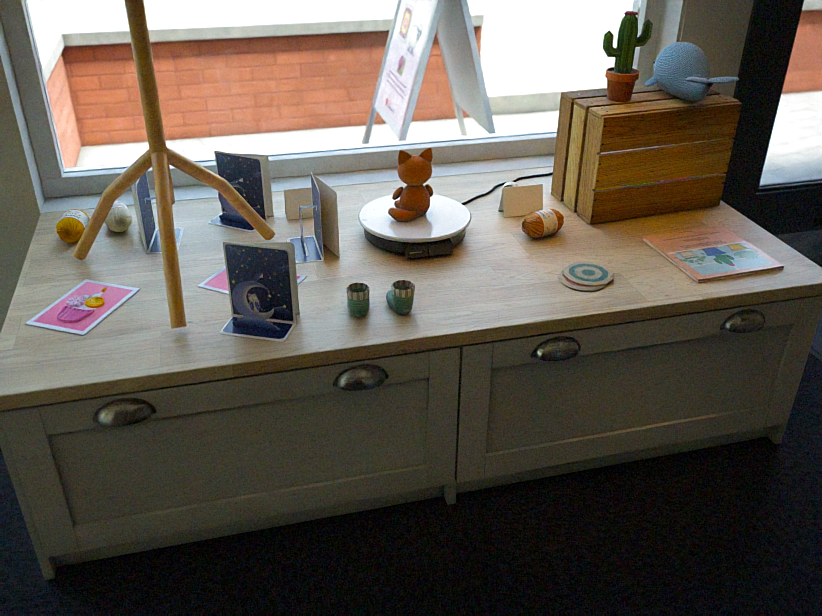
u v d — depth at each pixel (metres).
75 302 1.535
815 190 2.475
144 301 1.551
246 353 1.399
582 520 1.674
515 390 1.580
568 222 1.879
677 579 1.543
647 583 1.535
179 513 1.509
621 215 1.878
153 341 1.430
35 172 1.911
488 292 1.590
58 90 3.227
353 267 1.678
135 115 3.615
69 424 1.352
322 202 1.718
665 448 1.839
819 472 1.805
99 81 3.505
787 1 2.129
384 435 1.552
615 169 1.809
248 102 3.714
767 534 1.644
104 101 3.551
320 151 2.139
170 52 3.520
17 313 1.510
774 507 1.710
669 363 1.651
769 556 1.594
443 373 1.502
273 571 1.554
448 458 1.615
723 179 1.925
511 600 1.499
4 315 2.010
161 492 1.483
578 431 1.682
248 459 1.496
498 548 1.607
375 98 3.367
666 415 1.726
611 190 1.834
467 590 1.518
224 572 1.551
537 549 1.606
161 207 1.456
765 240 1.802
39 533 1.449
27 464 1.370
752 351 1.696
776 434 1.876
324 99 3.797
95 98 3.536
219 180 1.615
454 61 3.213
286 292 1.453
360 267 1.678
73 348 1.409
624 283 1.626
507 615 1.470
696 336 1.621
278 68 3.672
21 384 1.317
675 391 1.697
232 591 1.512
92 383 1.323
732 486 1.764
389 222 1.753
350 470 1.574
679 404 1.720
